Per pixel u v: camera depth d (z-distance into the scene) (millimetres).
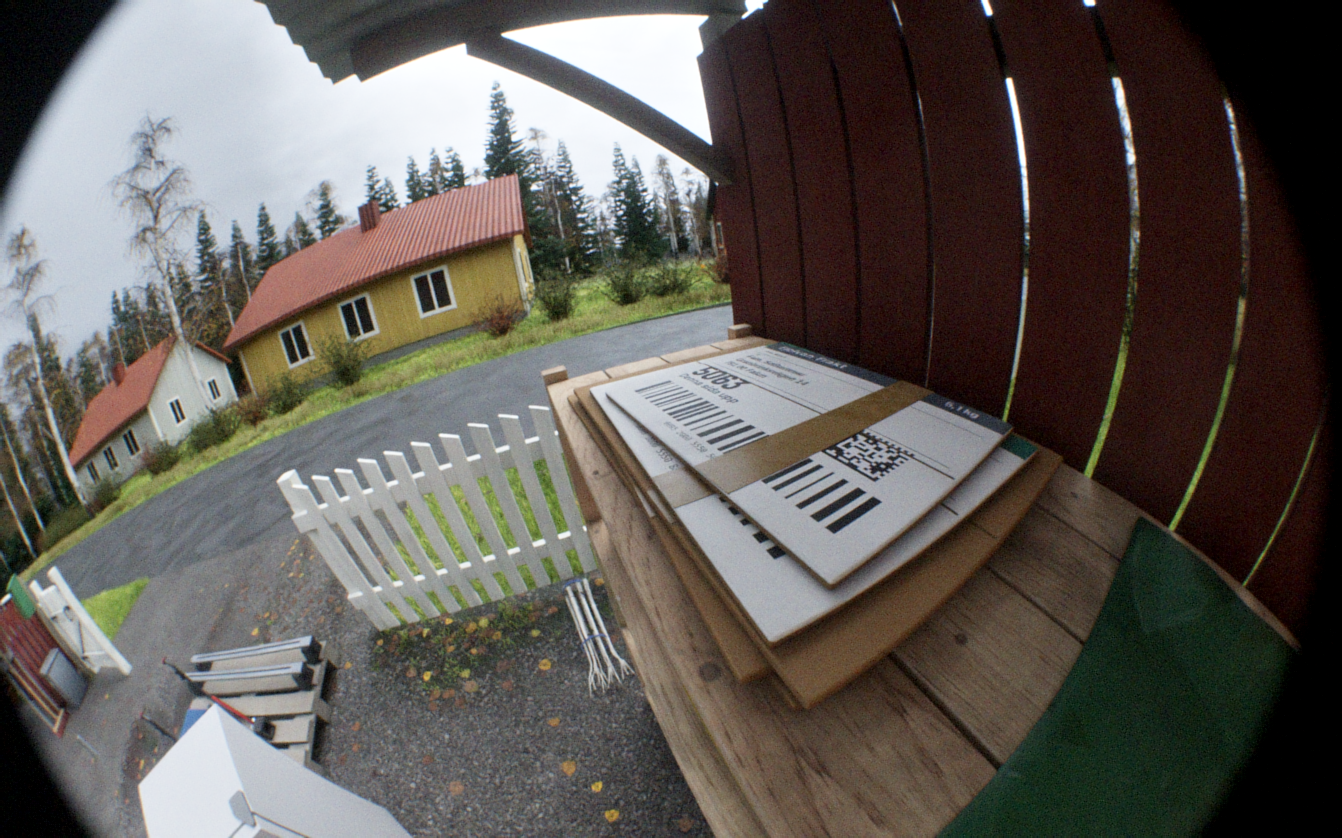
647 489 312
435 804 871
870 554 189
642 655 526
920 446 267
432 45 375
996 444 248
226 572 2073
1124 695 69
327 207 17933
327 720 1102
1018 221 234
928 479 231
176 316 5349
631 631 569
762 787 126
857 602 182
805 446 297
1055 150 155
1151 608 92
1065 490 226
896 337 457
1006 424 267
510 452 1532
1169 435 129
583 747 1128
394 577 2021
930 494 217
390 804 828
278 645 1217
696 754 376
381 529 1422
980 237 286
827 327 583
